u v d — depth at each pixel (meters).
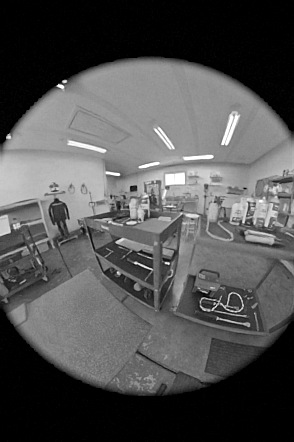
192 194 4.163
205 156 2.638
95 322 0.499
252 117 0.532
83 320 0.486
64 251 1.532
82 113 0.738
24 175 0.955
